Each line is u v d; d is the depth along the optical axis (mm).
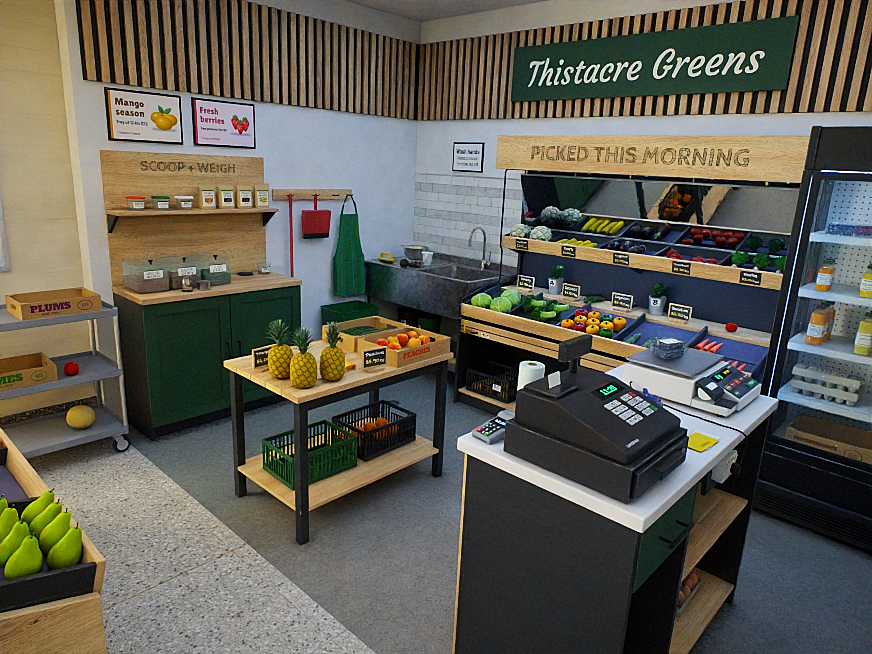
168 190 3861
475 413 4337
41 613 1274
